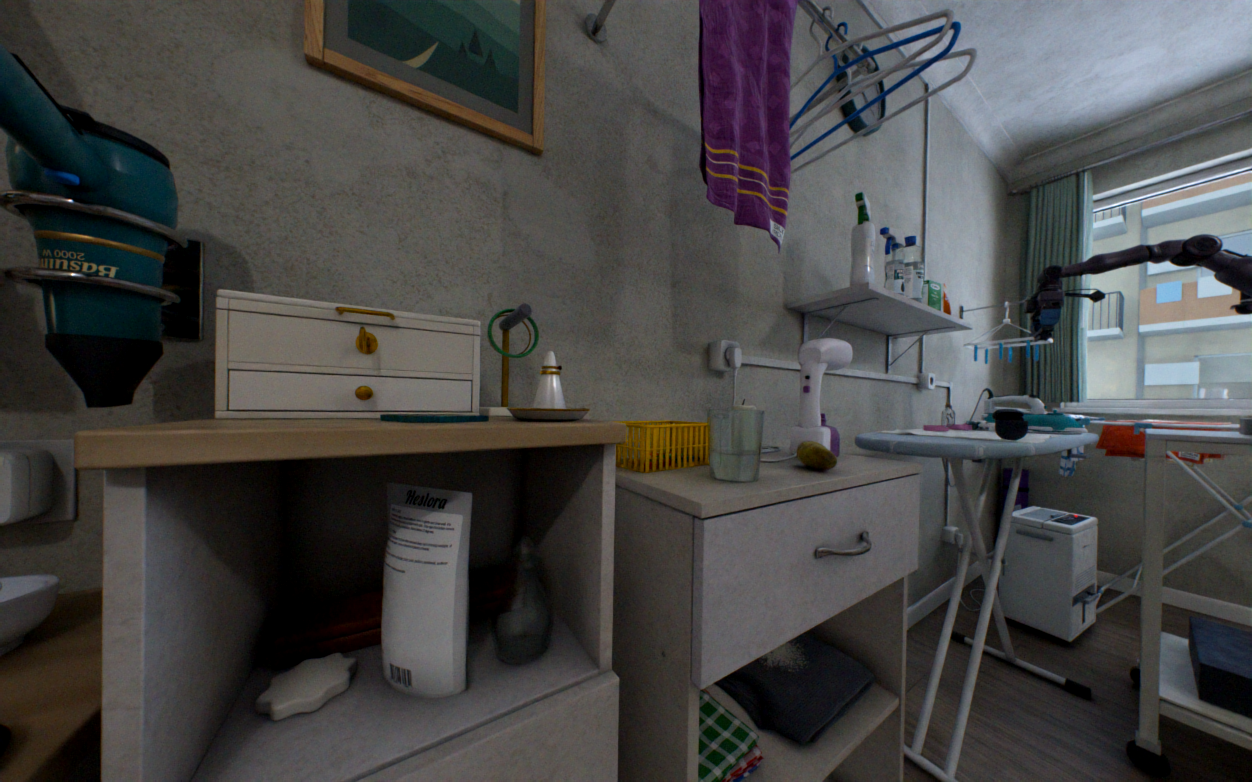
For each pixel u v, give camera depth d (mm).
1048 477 2215
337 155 528
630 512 546
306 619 424
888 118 714
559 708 354
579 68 731
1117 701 1223
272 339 349
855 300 1011
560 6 707
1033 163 2263
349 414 379
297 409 358
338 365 374
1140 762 988
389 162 562
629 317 804
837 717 692
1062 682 1279
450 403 426
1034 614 1578
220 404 332
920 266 1148
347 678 364
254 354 343
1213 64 1633
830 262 1242
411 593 358
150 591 230
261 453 237
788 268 1115
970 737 1078
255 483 390
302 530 500
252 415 343
